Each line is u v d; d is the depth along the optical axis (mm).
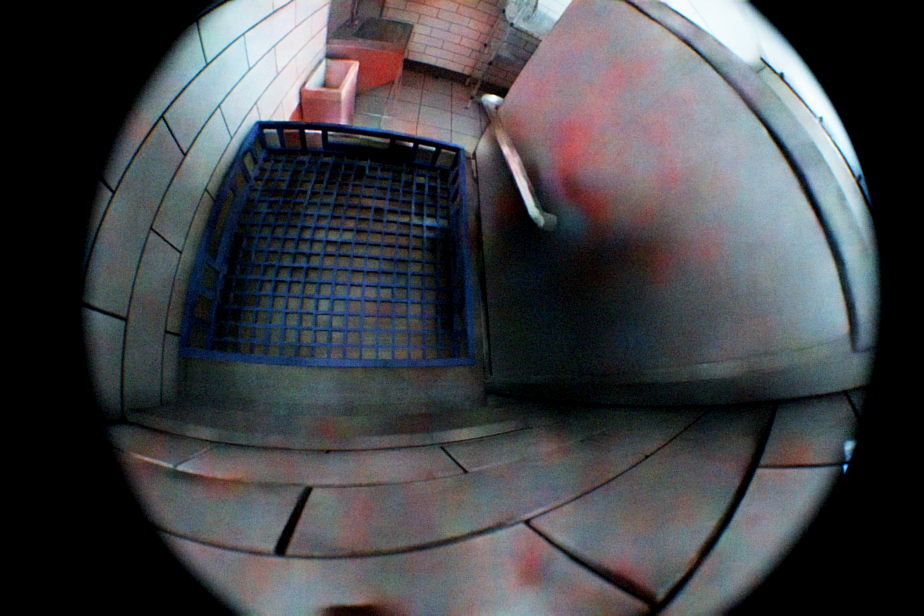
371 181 532
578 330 301
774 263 108
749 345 124
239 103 329
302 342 384
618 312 247
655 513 102
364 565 80
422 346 474
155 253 206
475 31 1615
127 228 136
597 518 115
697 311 168
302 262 428
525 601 60
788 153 83
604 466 191
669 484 128
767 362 109
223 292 334
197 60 146
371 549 95
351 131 443
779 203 99
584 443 265
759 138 101
